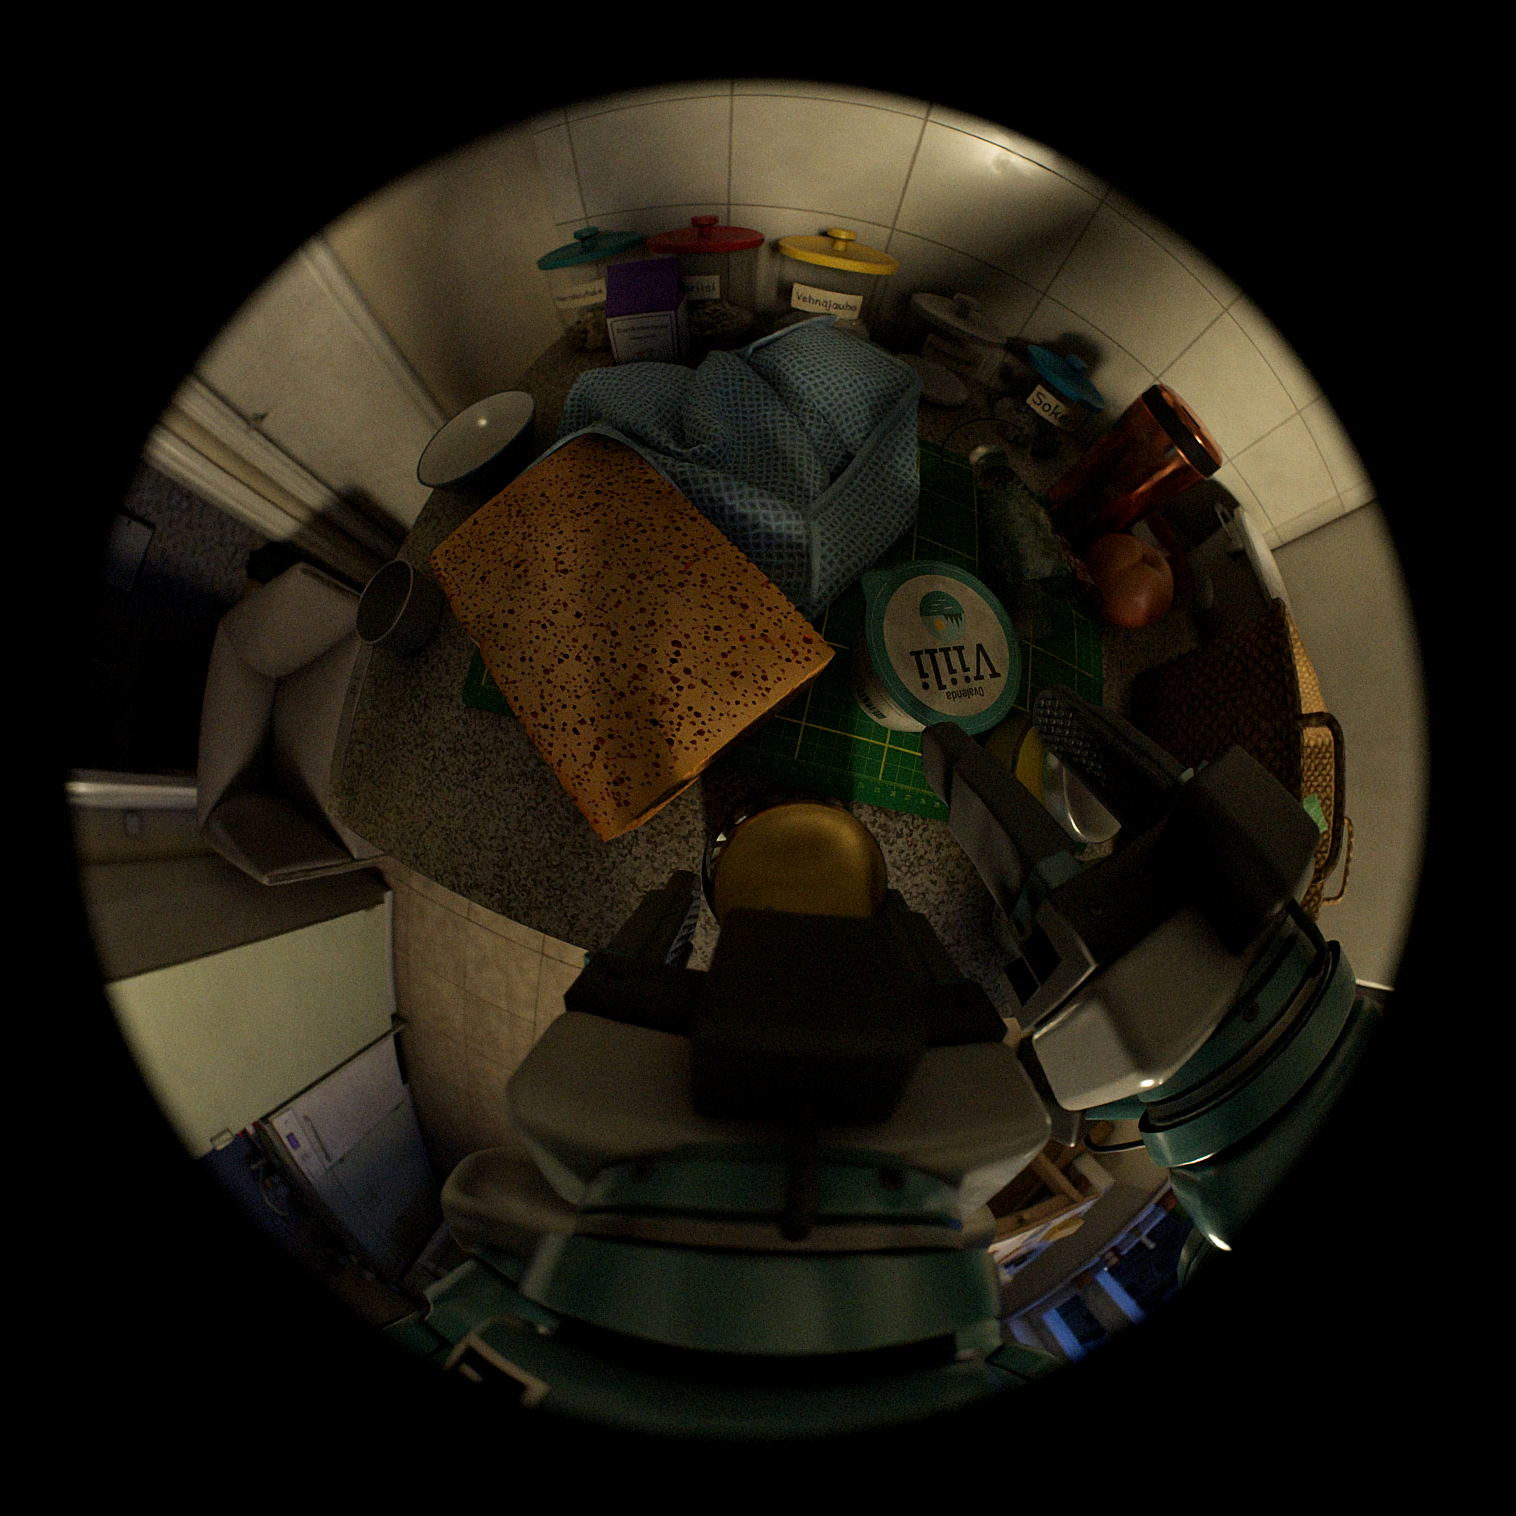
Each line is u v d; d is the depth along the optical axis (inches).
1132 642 9.38
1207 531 8.72
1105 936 2.00
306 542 24.48
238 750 18.60
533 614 6.01
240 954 12.16
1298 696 2.51
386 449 19.47
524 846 8.38
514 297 7.50
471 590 5.98
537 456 9.00
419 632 8.00
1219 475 5.43
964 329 5.88
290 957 19.37
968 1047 2.22
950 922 8.62
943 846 8.72
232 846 13.87
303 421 10.26
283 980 17.45
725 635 6.11
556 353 9.38
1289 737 2.86
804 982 2.03
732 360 7.07
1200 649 6.15
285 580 15.36
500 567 6.02
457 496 8.85
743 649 6.09
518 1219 4.21
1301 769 2.42
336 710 24.74
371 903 35.19
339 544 30.78
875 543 8.22
